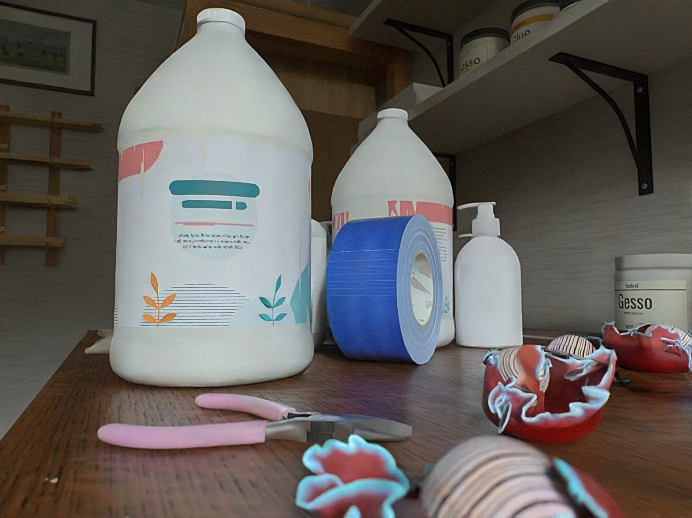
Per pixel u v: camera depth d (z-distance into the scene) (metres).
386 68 1.395
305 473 0.174
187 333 0.329
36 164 2.196
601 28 0.637
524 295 0.993
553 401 0.249
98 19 2.394
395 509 0.113
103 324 2.313
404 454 0.194
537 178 0.971
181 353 0.326
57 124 2.213
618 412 0.262
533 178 0.980
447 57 1.241
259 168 0.351
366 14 1.151
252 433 0.205
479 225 0.613
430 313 0.478
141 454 0.196
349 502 0.113
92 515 0.141
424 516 0.095
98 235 2.330
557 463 0.090
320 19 1.284
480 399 0.297
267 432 0.208
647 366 0.390
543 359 0.220
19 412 2.156
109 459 0.190
